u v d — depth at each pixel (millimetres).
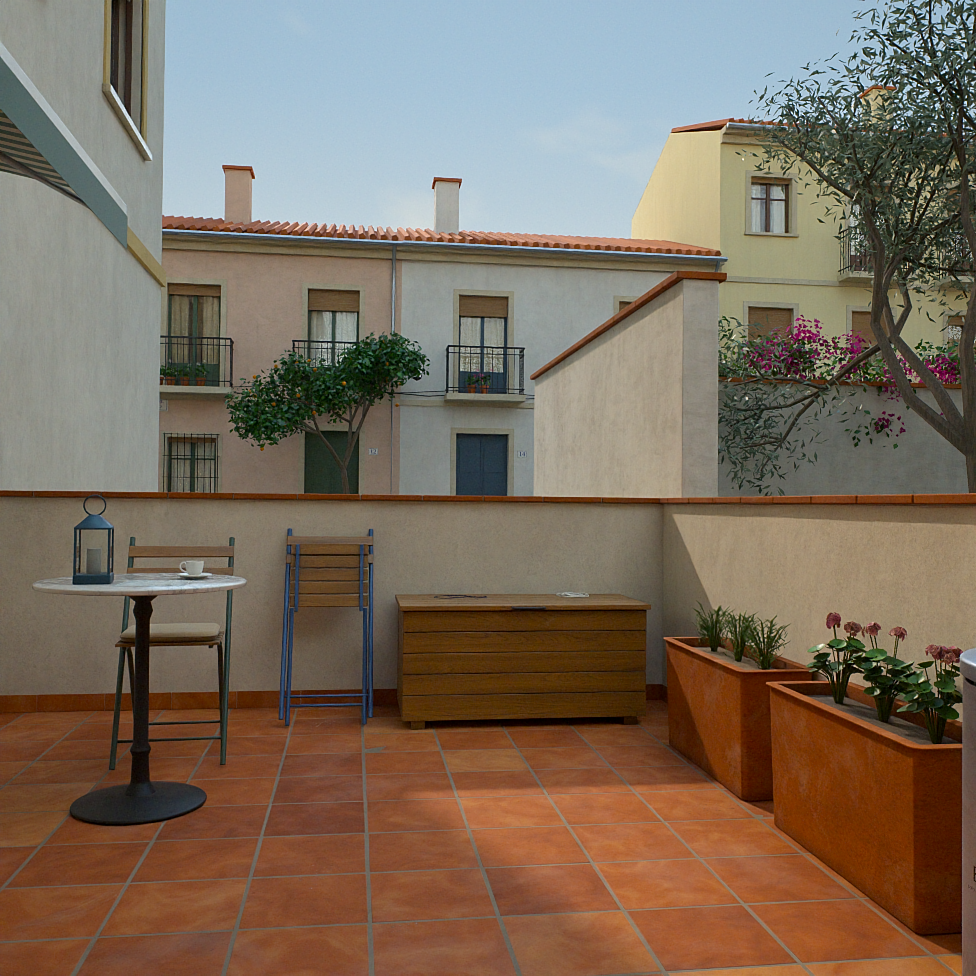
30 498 4442
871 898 2402
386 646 4662
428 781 3391
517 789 3308
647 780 3433
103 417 6797
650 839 2827
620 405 6222
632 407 5953
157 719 4310
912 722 2620
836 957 2098
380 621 4660
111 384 7008
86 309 6334
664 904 2367
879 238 7542
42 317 5448
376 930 2208
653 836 2852
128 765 3557
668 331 5285
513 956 2090
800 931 2224
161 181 8702
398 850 2717
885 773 2329
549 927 2232
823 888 2476
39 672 4436
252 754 3728
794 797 2817
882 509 2851
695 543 4406
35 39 5272
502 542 4750
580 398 7329
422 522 4696
